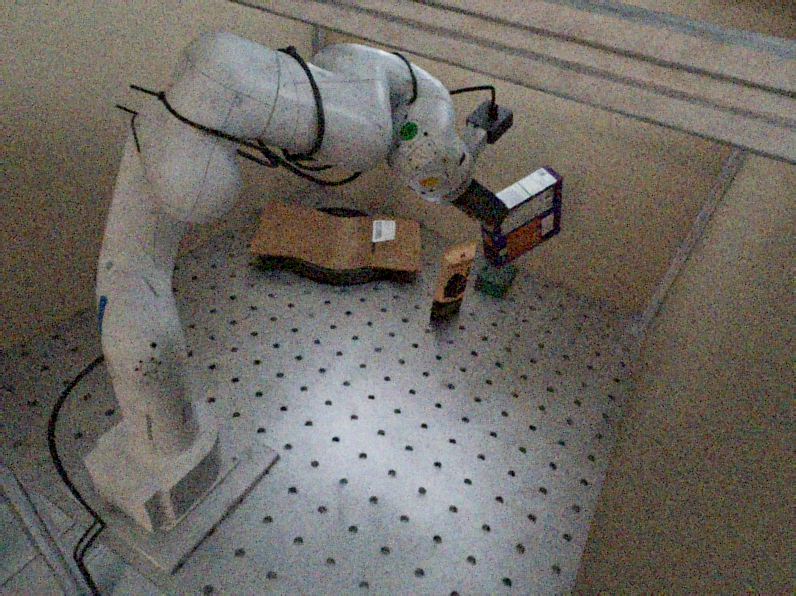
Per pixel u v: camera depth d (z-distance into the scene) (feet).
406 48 0.459
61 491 2.223
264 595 2.022
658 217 3.351
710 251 2.619
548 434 2.819
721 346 1.668
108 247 1.927
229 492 2.292
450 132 1.799
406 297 3.582
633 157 3.247
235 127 1.429
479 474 2.569
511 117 2.084
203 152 1.431
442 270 3.163
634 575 1.480
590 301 3.830
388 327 3.319
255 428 2.605
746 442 1.144
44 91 2.411
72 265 2.901
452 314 3.504
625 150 3.250
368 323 3.348
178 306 3.215
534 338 3.423
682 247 3.306
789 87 0.343
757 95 0.365
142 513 2.039
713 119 0.373
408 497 2.423
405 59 1.768
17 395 2.573
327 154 1.614
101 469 2.037
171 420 1.976
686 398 1.796
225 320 3.174
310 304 3.393
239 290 3.408
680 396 1.889
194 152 1.421
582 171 3.445
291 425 2.647
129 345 1.712
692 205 3.216
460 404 2.902
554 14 0.389
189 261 3.576
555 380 3.146
